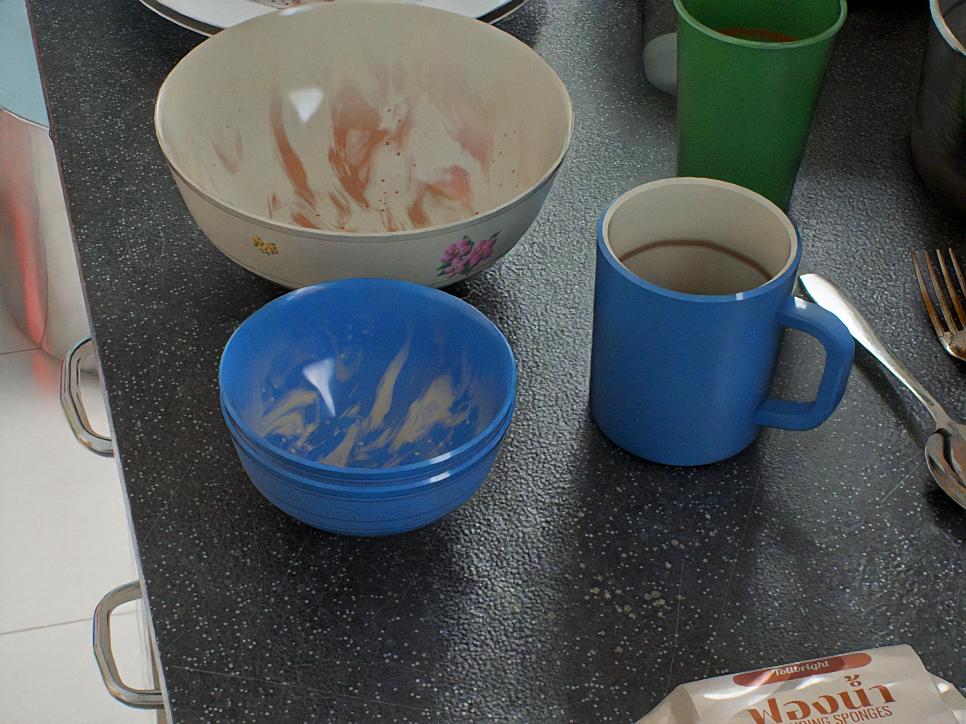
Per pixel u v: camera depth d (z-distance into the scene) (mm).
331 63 994
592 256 968
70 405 1118
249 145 979
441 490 775
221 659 774
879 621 800
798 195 1011
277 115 990
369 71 998
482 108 985
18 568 1975
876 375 911
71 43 1092
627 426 853
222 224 874
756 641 790
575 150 1033
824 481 858
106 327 917
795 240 826
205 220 887
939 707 689
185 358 903
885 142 1048
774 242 847
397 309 845
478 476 791
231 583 803
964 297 947
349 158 997
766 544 829
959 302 944
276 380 838
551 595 804
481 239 874
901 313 944
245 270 951
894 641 793
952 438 870
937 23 968
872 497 852
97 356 920
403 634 786
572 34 1116
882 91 1084
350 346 852
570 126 910
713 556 823
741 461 866
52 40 1093
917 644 792
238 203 959
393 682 768
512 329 926
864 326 926
